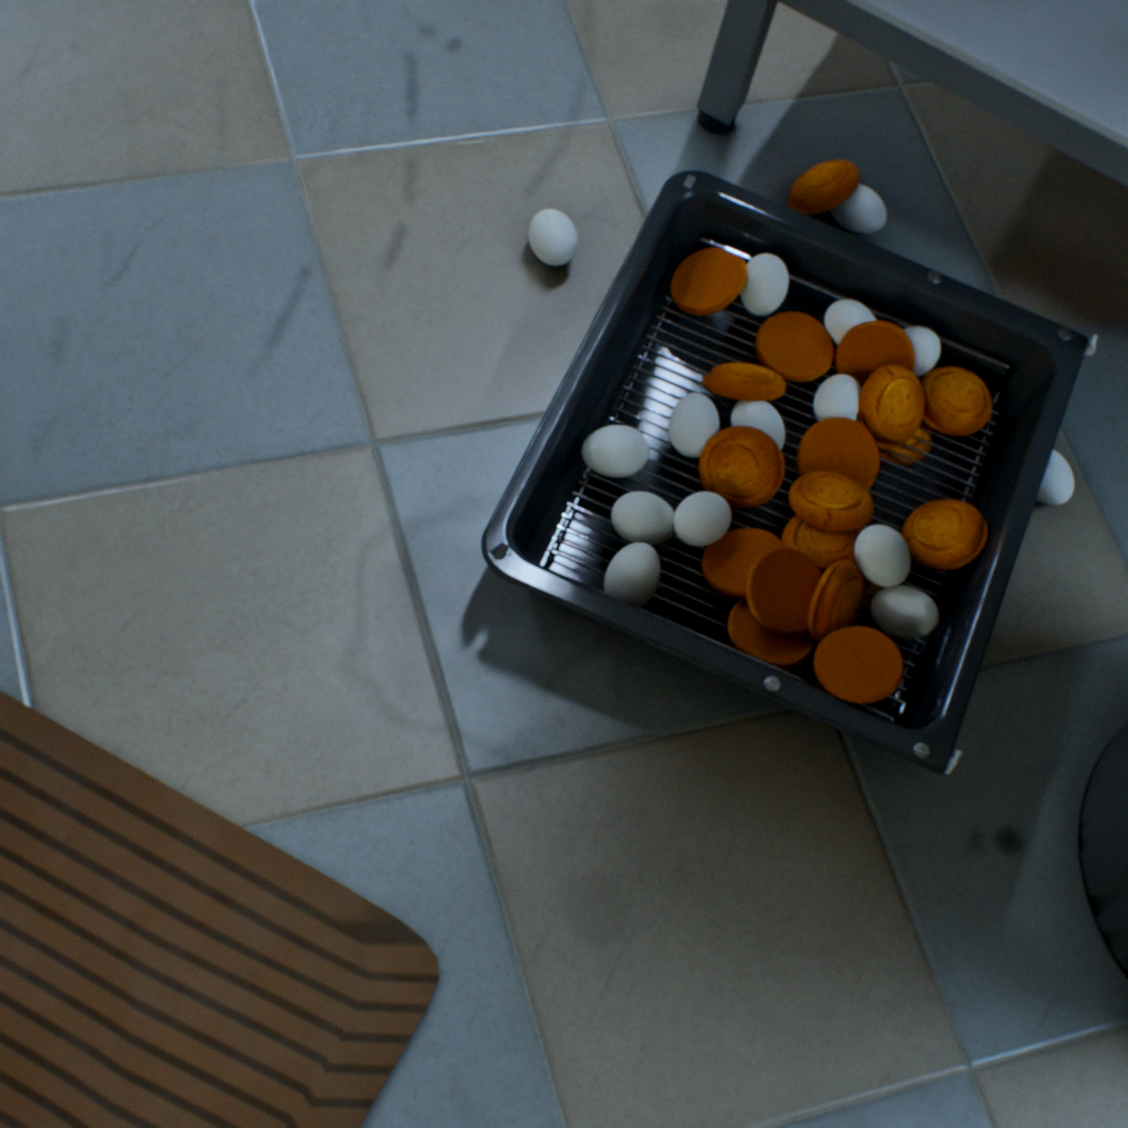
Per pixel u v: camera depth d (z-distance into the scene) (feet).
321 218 5.515
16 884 4.407
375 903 4.552
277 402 5.188
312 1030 4.357
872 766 4.942
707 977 4.595
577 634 4.991
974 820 4.914
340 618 4.903
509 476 5.193
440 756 4.762
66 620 4.778
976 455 5.413
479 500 5.141
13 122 5.505
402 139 5.707
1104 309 5.826
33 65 5.618
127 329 5.225
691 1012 4.546
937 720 4.755
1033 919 4.806
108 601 4.821
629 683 4.945
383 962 4.463
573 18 6.060
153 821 4.536
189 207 5.459
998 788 4.970
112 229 5.378
